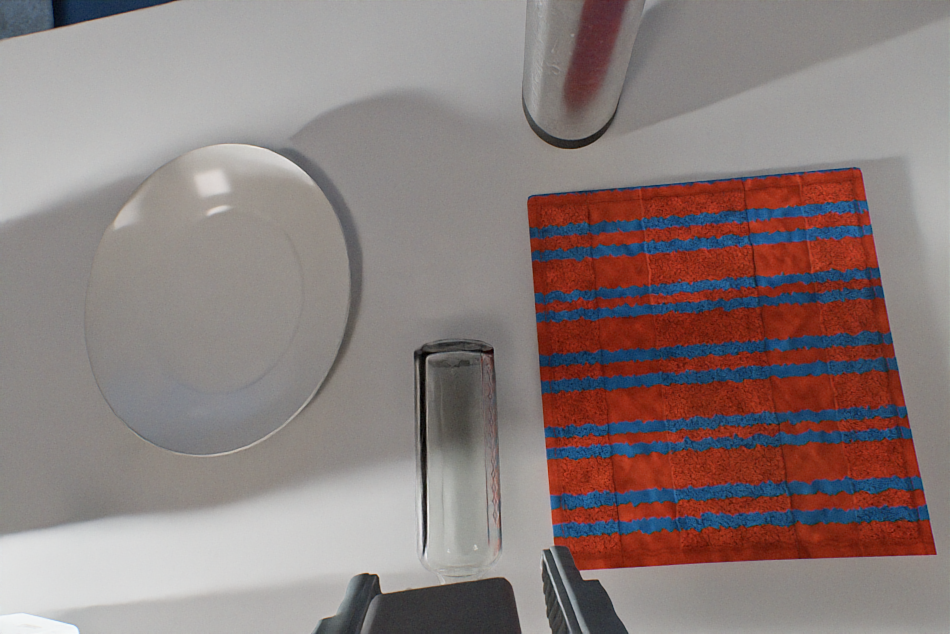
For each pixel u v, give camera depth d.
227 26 0.594
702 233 0.521
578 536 0.479
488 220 0.539
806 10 0.560
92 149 0.576
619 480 0.485
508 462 0.497
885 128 0.534
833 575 0.467
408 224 0.543
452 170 0.551
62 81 0.592
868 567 0.467
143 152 0.573
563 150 0.548
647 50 0.563
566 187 0.541
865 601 0.463
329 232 0.528
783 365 0.496
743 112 0.545
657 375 0.500
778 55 0.554
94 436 0.522
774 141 0.538
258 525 0.499
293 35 0.588
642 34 0.566
